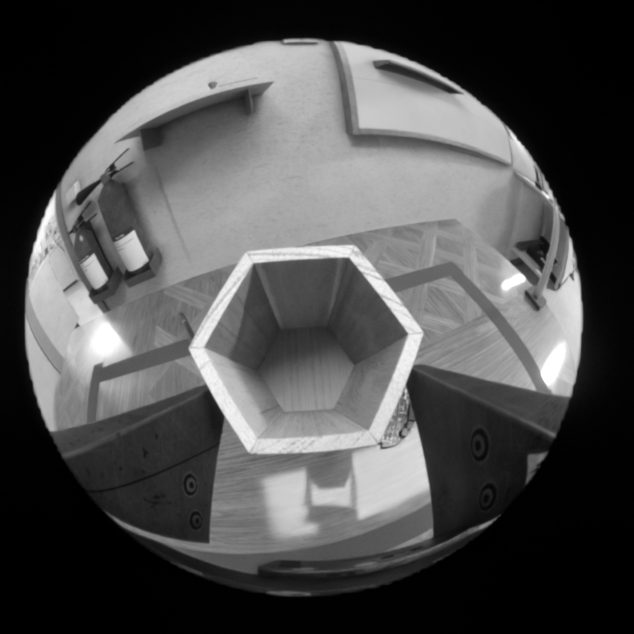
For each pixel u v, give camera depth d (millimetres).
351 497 209
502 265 438
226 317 98
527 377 250
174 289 502
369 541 164
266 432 92
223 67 356
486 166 806
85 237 543
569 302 1077
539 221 1190
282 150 674
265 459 251
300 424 112
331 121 624
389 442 241
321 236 959
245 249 911
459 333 334
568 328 921
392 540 158
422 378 77
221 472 241
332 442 79
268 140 636
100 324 463
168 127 485
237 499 216
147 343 399
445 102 502
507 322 329
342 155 729
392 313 93
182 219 746
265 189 763
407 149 738
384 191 868
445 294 395
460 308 368
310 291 133
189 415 71
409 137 697
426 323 357
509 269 426
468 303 373
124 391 327
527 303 349
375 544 159
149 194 633
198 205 731
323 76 473
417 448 235
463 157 772
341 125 640
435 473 58
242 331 123
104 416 291
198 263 891
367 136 684
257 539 178
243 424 81
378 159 760
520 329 313
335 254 100
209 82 400
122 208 544
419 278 431
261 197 781
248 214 813
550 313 316
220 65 341
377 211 931
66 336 1317
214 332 93
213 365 88
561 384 201
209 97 344
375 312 107
